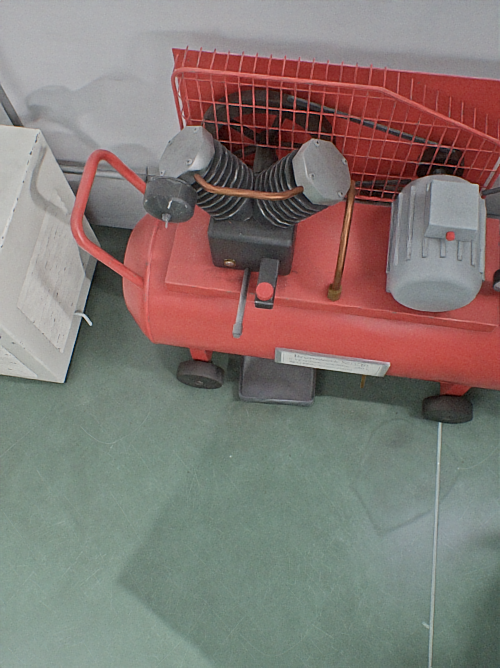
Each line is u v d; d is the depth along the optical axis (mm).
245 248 1146
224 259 1200
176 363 1698
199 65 1090
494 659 1421
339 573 1495
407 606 1465
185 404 1655
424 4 1001
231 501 1562
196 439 1621
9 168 1279
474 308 1200
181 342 1396
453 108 1094
